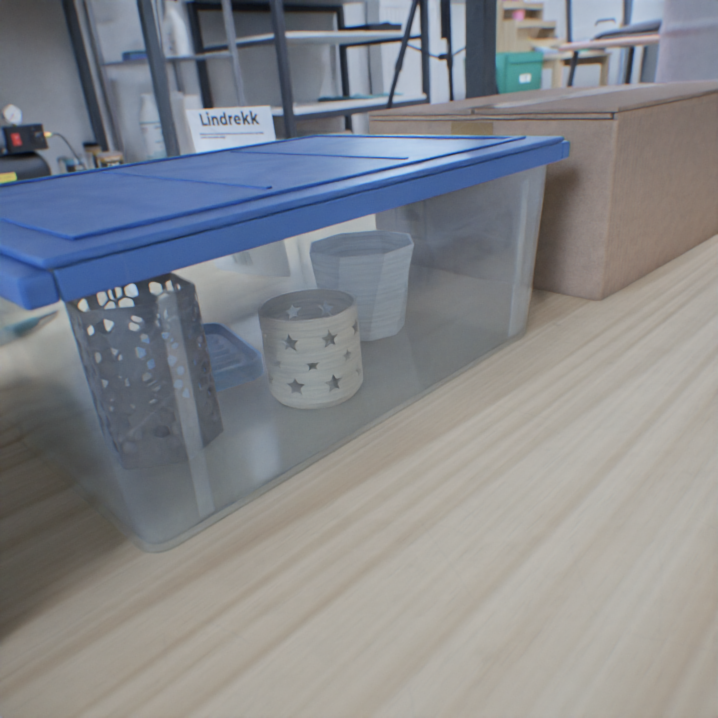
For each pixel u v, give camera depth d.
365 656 0.234
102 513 0.325
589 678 0.219
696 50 1.414
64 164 2.138
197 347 0.375
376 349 0.493
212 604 0.263
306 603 0.259
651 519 0.291
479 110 0.572
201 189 0.324
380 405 0.409
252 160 0.429
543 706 0.211
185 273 0.736
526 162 0.404
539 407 0.392
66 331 0.583
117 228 0.241
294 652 0.238
